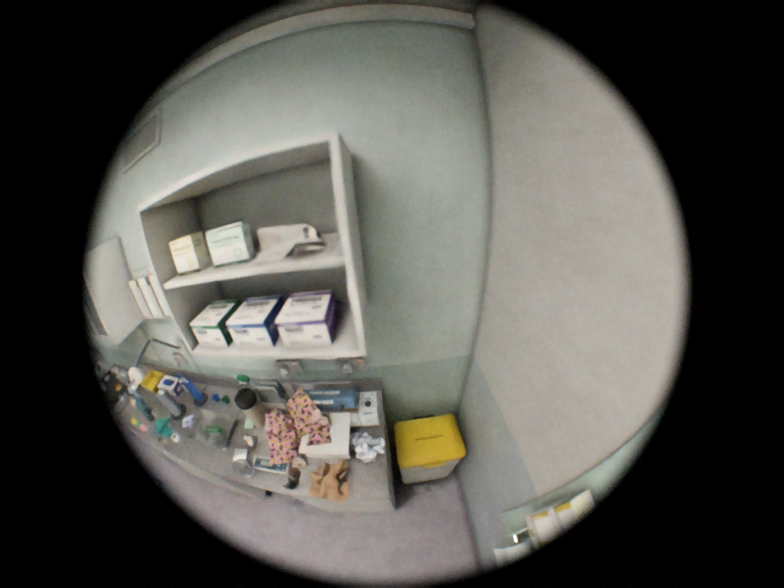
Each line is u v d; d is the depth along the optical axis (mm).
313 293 710
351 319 736
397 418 1303
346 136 611
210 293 726
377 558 642
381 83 528
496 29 294
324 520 914
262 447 728
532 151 437
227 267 516
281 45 397
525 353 600
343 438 787
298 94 518
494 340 822
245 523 724
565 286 419
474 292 906
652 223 159
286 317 584
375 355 1022
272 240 585
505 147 554
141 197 551
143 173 501
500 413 739
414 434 1084
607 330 285
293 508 970
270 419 847
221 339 590
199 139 520
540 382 509
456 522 858
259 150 349
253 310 629
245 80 447
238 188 633
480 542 599
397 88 540
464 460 1117
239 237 500
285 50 413
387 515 977
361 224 751
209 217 662
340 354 591
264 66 434
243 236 502
